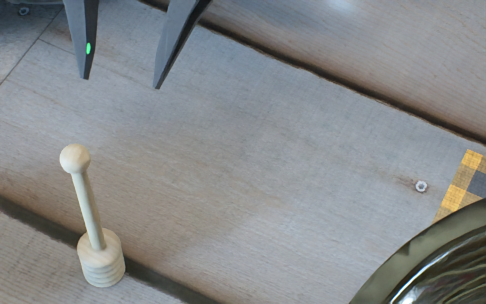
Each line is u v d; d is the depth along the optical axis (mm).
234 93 566
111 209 528
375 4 600
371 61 579
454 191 536
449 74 576
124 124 555
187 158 545
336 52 582
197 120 557
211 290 506
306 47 583
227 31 588
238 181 538
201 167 542
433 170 544
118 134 551
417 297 462
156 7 596
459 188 537
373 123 558
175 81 570
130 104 561
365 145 551
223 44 583
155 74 479
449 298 486
